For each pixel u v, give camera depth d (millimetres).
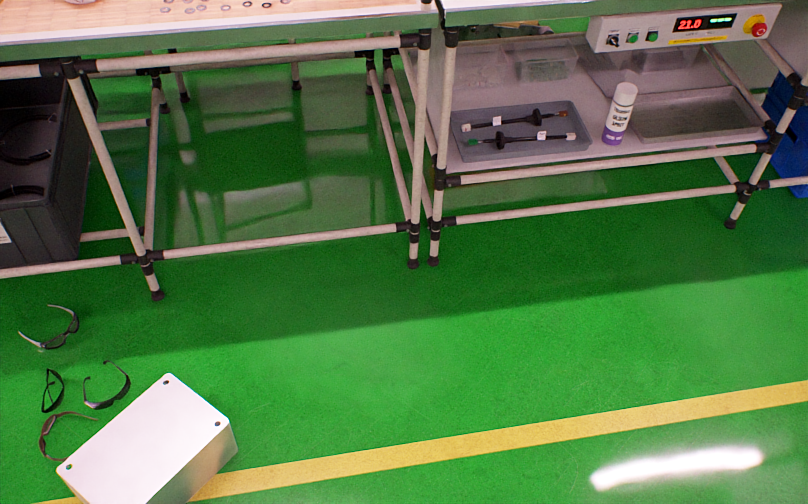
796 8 2199
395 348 2279
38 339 2264
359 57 2938
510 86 2485
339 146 2871
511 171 2238
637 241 2595
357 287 2428
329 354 2259
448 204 2685
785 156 2787
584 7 1809
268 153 2834
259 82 3117
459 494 1986
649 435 2114
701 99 2465
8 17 1681
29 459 2016
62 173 2227
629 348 2304
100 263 2201
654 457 2070
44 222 2109
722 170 2636
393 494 1981
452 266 2497
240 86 3096
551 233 2608
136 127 2909
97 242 2522
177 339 2278
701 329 2359
